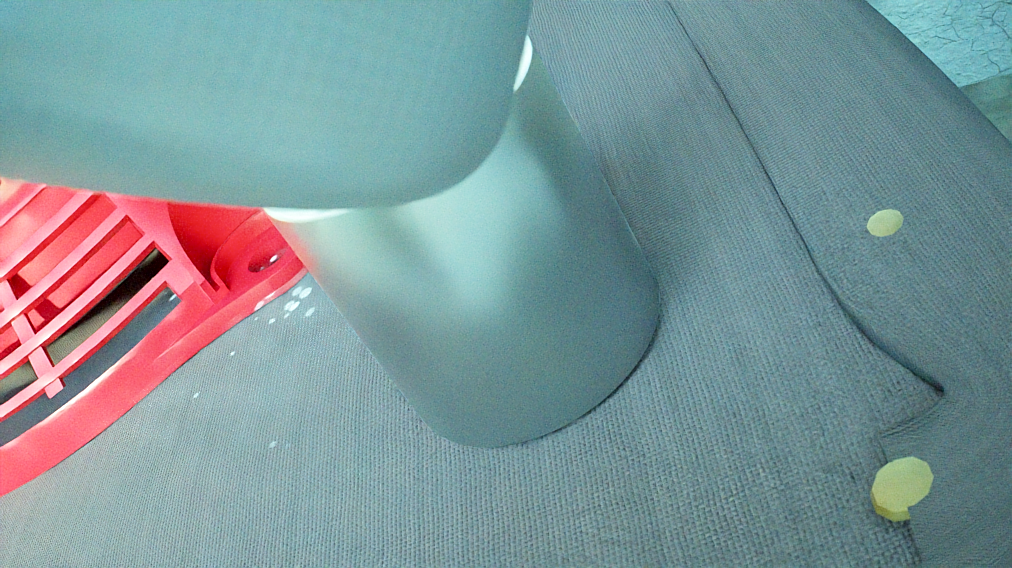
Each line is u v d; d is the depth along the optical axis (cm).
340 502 15.9
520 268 13.2
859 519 11.1
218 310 21.7
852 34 17.8
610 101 21.3
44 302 22.3
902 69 16.4
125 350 24.0
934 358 11.5
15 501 21.3
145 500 18.5
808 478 11.9
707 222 16.5
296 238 13.3
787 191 15.3
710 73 20.2
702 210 16.8
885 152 14.8
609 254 14.2
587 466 14.0
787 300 14.4
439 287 13.0
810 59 17.7
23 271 21.8
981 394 10.7
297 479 16.8
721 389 13.8
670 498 12.8
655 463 13.4
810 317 13.9
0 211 21.2
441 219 12.5
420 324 13.5
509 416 14.4
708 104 19.3
